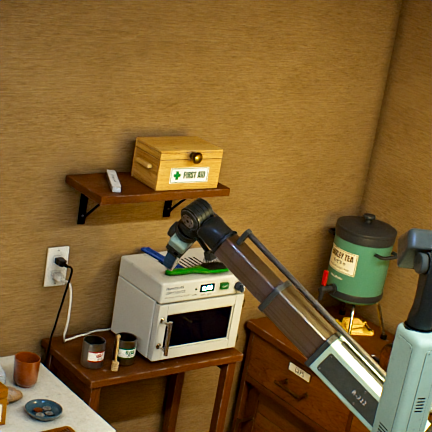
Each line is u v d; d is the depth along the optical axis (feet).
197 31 10.471
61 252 10.366
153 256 10.726
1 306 10.184
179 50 10.421
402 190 12.216
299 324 8.966
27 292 10.312
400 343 7.914
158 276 10.288
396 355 7.957
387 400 8.040
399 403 7.893
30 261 10.213
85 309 10.806
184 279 10.324
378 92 12.279
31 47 9.446
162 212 10.979
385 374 8.817
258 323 12.101
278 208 11.944
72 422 9.267
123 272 10.628
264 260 12.088
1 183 9.735
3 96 9.446
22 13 9.277
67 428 9.134
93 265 10.681
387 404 8.037
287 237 12.183
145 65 10.244
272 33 11.045
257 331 12.026
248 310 12.207
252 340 12.166
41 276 10.348
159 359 10.425
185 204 11.125
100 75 9.981
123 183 10.152
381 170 12.446
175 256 9.660
